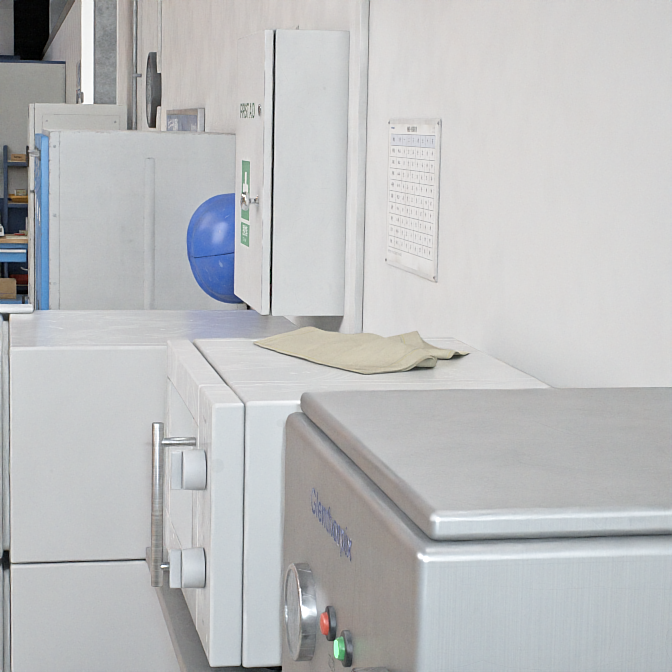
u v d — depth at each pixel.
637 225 1.575
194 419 1.703
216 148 4.037
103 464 2.816
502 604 0.912
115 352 2.795
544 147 1.848
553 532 0.924
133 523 2.839
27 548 2.810
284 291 2.933
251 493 1.557
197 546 1.674
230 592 1.567
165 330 3.023
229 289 3.827
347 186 2.924
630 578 0.925
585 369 1.720
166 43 6.257
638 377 1.575
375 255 2.703
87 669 2.856
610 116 1.645
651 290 1.542
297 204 2.918
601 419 1.209
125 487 2.828
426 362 1.779
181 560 1.608
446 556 0.904
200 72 5.154
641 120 1.564
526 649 0.918
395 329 2.566
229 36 4.474
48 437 2.792
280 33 2.874
